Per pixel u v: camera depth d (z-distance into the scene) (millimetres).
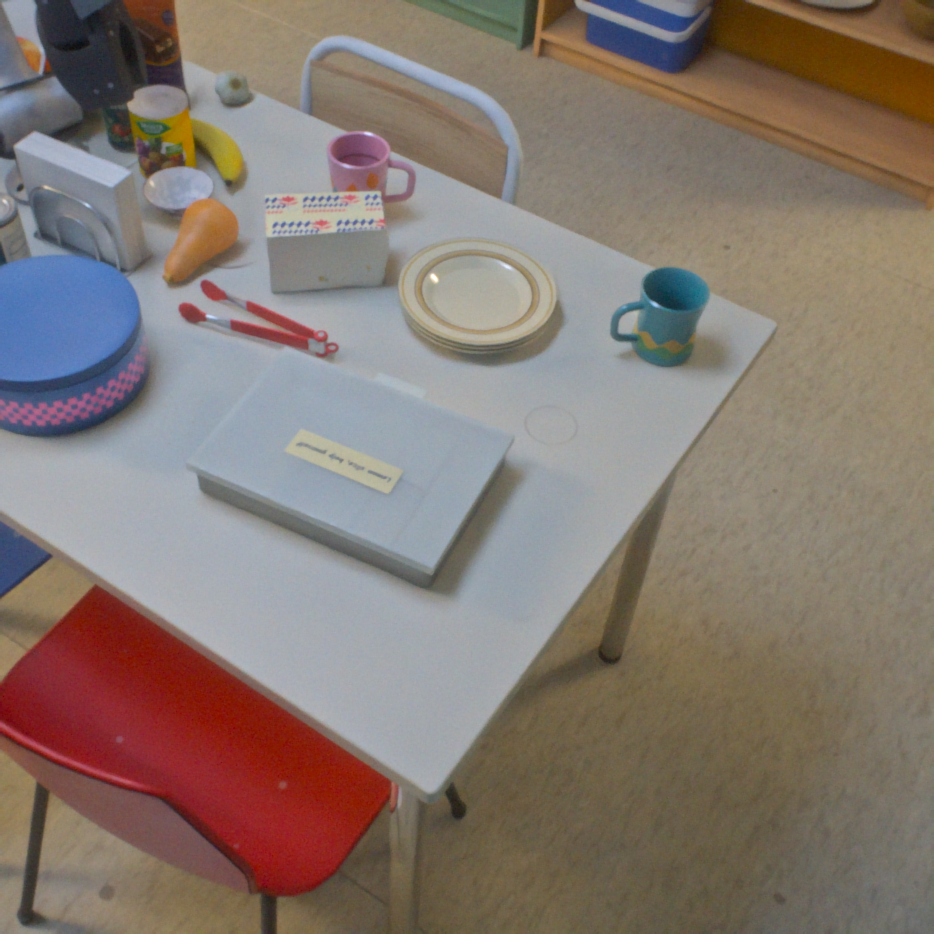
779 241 2714
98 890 1658
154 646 1402
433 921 1652
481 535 1178
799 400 2373
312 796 1282
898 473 2256
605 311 1410
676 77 3018
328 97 1688
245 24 3234
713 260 2656
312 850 1234
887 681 1948
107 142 1587
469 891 1683
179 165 1516
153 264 1426
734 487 2212
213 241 1402
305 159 1583
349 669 1069
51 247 1437
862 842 1761
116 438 1239
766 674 1945
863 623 2022
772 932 1666
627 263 1472
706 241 2700
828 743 1867
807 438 2305
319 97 1696
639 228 2720
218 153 1533
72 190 1356
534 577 1147
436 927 1647
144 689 1368
